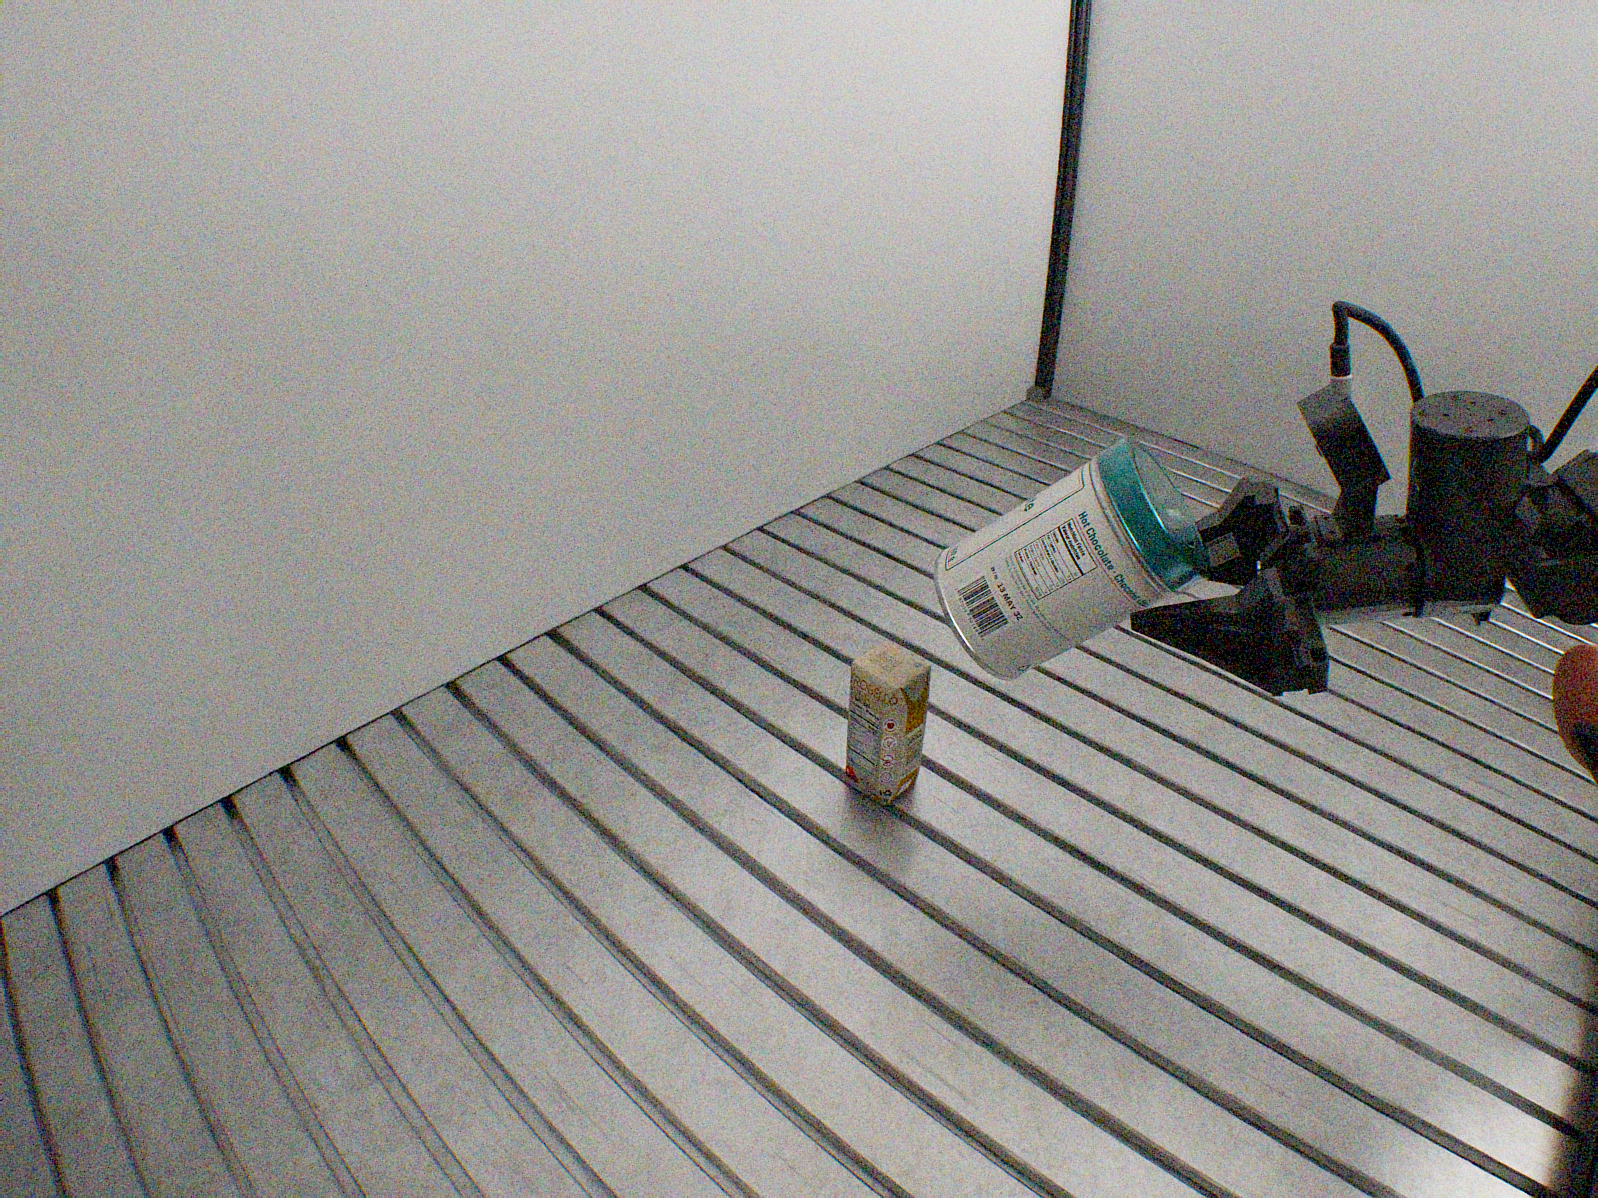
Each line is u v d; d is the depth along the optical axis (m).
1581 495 0.353
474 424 0.635
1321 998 0.461
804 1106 0.418
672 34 0.611
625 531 0.789
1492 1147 0.351
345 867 0.553
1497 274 0.759
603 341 0.690
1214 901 0.521
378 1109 0.400
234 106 0.419
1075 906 0.525
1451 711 0.666
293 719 0.608
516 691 0.699
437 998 0.475
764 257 0.778
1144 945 0.497
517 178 0.577
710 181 0.699
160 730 0.528
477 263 0.583
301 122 0.453
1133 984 0.474
